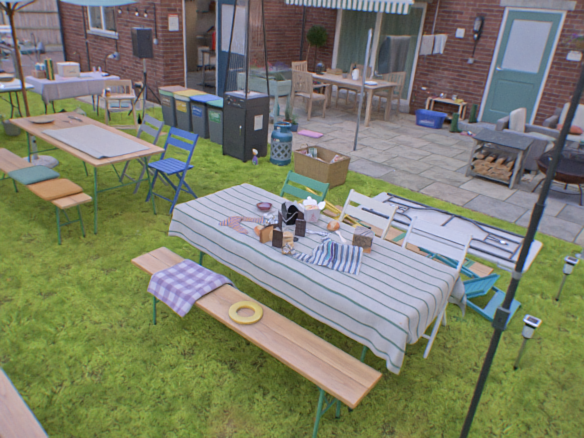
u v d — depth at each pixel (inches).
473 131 348.16
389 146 303.06
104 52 398.19
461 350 127.35
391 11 326.45
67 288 140.91
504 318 74.75
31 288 138.69
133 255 160.45
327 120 356.07
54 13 570.62
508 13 327.94
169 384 109.61
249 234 116.74
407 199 215.69
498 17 331.52
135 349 118.84
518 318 141.25
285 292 106.55
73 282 142.69
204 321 131.13
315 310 101.72
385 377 116.27
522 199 233.00
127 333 123.93
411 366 119.98
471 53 350.27
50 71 275.58
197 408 103.17
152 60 356.09
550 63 319.17
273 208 131.89
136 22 355.81
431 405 109.18
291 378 112.58
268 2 407.35
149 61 359.01
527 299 151.09
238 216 125.36
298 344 98.53
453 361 122.44
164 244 168.67
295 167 236.83
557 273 167.58
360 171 255.05
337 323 98.39
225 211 128.00
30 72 449.95
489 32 338.09
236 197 137.18
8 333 120.72
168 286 114.00
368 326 93.54
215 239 119.07
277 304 140.32
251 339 99.59
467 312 142.49
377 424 103.15
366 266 106.50
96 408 101.32
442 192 234.47
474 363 123.05
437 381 116.26
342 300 95.66
